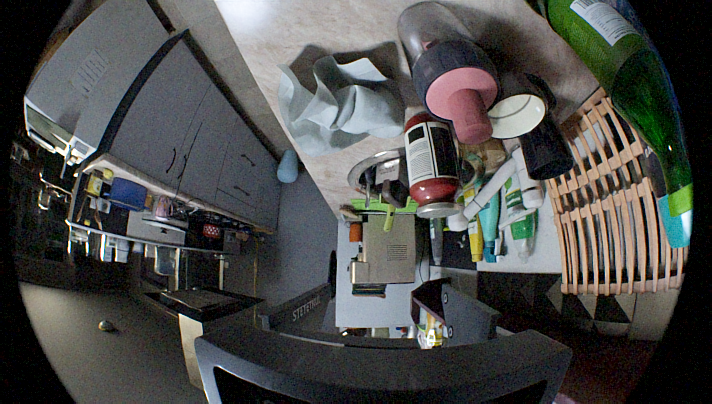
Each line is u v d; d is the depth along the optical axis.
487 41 0.144
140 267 2.176
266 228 1.972
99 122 0.321
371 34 0.168
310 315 0.094
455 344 0.077
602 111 0.105
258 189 1.840
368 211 0.963
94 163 0.357
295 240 2.227
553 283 0.263
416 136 0.281
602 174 0.133
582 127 0.158
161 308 1.920
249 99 1.346
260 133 1.830
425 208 0.259
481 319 0.057
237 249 2.169
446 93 0.112
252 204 1.721
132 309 1.597
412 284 1.141
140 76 0.502
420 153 0.270
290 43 0.177
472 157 0.414
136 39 0.344
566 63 0.114
